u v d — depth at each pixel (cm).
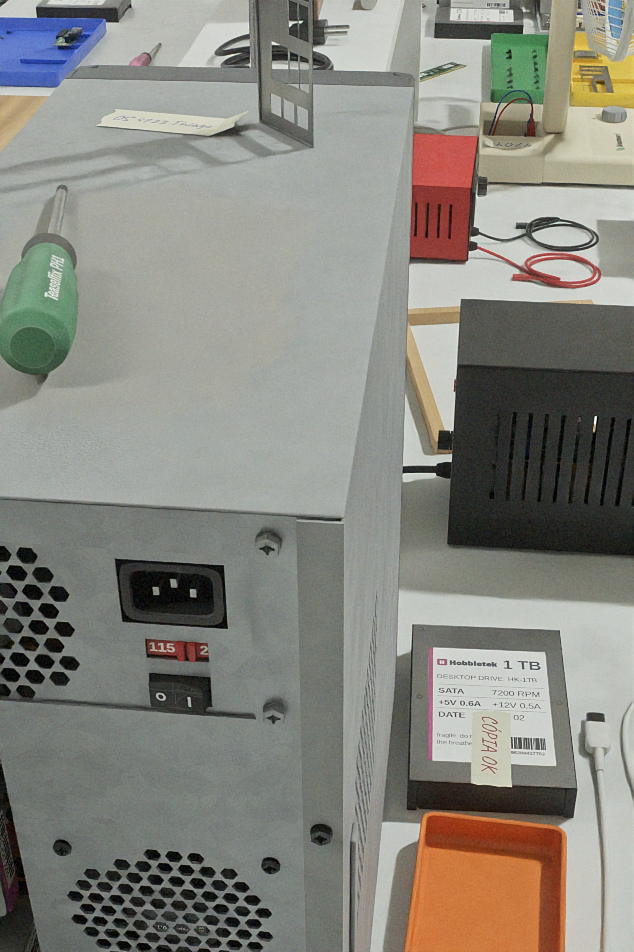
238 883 75.1
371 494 48.1
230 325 44.9
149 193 54.8
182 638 39.0
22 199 54.4
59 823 44.1
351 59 108.7
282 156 58.2
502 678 86.8
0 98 190.4
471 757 81.0
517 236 151.1
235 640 38.8
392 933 73.5
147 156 58.4
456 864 77.1
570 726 83.3
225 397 40.9
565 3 159.1
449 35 218.3
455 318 133.8
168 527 36.6
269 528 36.2
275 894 44.9
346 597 38.2
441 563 101.4
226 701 40.3
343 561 36.4
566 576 99.9
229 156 58.3
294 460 38.0
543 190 163.4
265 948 46.6
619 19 157.7
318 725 40.0
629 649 93.0
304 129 59.1
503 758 80.9
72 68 204.6
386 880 76.6
